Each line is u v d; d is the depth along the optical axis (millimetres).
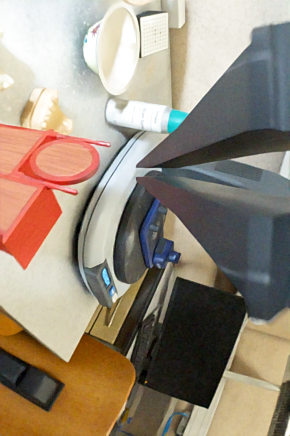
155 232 648
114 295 615
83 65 417
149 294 1274
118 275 593
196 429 1384
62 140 249
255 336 1721
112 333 1202
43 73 348
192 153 102
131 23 415
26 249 217
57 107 370
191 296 1319
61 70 377
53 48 348
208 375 1290
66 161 233
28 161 242
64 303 558
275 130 72
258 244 75
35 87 343
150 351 1565
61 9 334
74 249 545
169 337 1348
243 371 1602
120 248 552
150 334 1295
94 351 719
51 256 480
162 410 1513
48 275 484
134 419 1492
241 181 634
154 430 1447
